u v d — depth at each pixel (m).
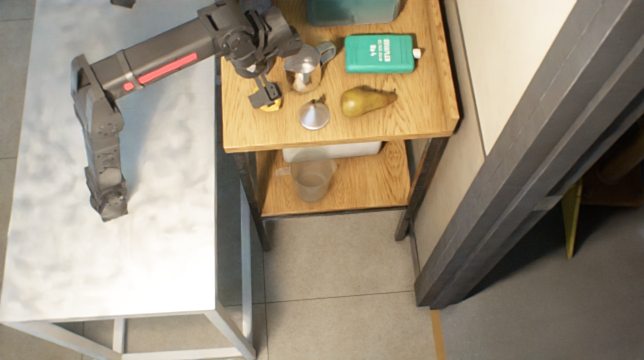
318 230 2.297
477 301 2.201
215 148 1.456
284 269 2.247
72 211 1.390
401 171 1.969
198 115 1.471
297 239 2.286
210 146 1.443
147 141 1.448
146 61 1.014
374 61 1.471
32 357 2.146
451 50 1.492
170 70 1.046
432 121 1.449
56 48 1.539
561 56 0.853
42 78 1.509
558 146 0.994
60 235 1.371
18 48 2.582
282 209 1.928
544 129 0.947
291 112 1.460
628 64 0.767
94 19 1.568
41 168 1.427
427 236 1.966
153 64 1.014
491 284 2.222
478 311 2.189
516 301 2.200
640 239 2.275
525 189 1.157
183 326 2.179
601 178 2.318
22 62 2.558
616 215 2.308
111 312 1.311
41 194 1.405
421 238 2.072
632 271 2.234
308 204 1.933
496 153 1.169
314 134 1.439
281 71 1.498
